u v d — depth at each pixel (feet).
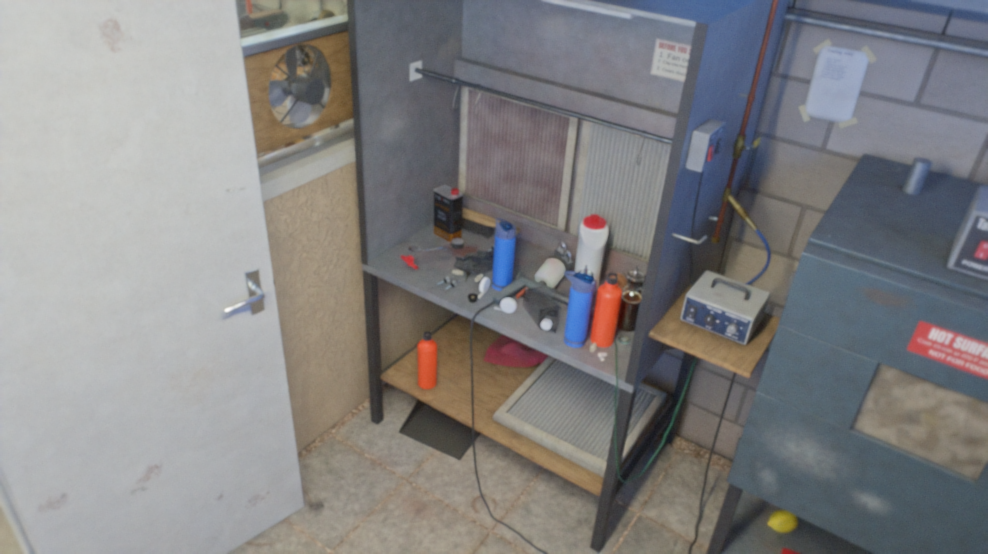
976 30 6.335
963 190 6.556
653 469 9.695
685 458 9.896
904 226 5.890
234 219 6.449
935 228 5.891
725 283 6.905
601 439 8.760
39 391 5.866
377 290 8.959
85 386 6.130
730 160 7.239
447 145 9.306
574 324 7.416
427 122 8.780
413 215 9.210
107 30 5.091
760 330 7.022
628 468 8.643
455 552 8.447
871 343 5.501
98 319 5.956
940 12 6.531
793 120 7.525
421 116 8.640
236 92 5.954
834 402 5.888
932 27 6.505
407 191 8.925
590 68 7.988
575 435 8.856
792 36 7.185
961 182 6.706
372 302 8.958
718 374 9.432
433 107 8.777
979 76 6.468
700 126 5.884
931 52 6.590
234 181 6.288
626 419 7.370
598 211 8.660
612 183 8.398
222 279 6.628
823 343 5.721
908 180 6.407
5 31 4.679
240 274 6.743
